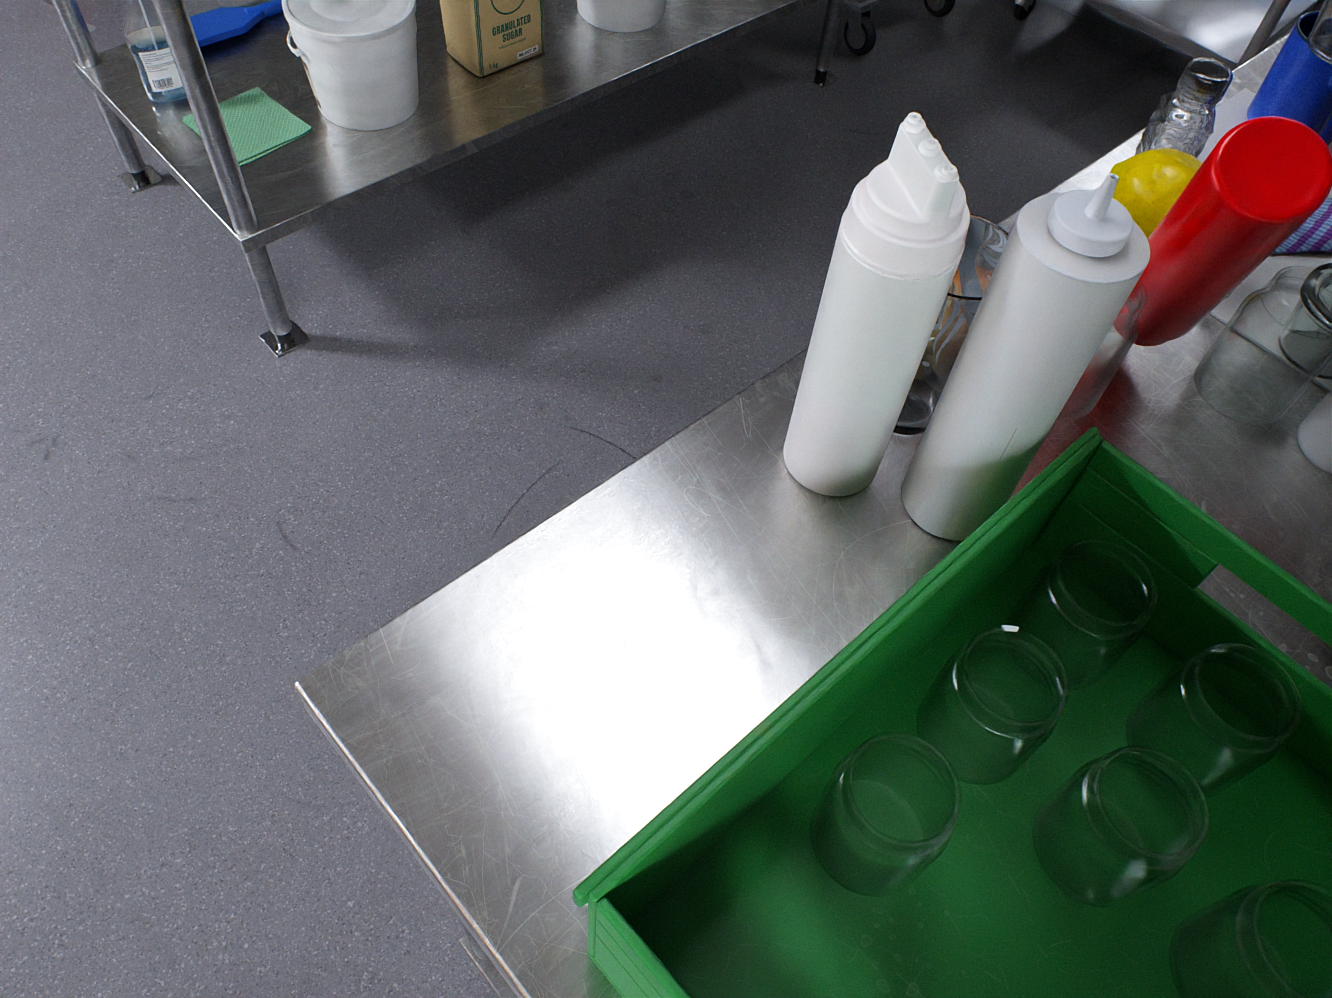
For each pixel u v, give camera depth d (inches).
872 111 99.92
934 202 20.27
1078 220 20.02
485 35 77.37
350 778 58.32
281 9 82.25
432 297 80.62
